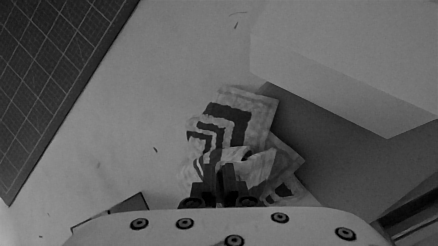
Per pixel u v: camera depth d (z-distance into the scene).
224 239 0.070
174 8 0.369
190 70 0.368
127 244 0.069
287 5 0.223
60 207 0.465
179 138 0.381
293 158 0.300
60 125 0.450
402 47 0.200
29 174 0.482
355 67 0.199
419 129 0.274
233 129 0.317
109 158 0.423
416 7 0.209
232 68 0.349
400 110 0.200
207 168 0.151
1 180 0.505
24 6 0.454
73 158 0.447
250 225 0.076
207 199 0.124
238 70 0.346
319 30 0.212
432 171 0.273
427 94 0.187
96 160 0.432
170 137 0.385
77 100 0.436
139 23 0.388
